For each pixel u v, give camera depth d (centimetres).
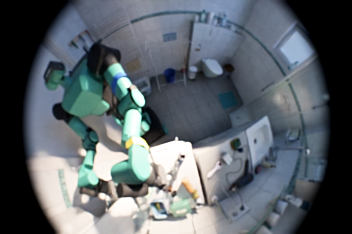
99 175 42.5
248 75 110.7
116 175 12.7
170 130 140.0
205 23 62.2
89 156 22.0
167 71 147.1
